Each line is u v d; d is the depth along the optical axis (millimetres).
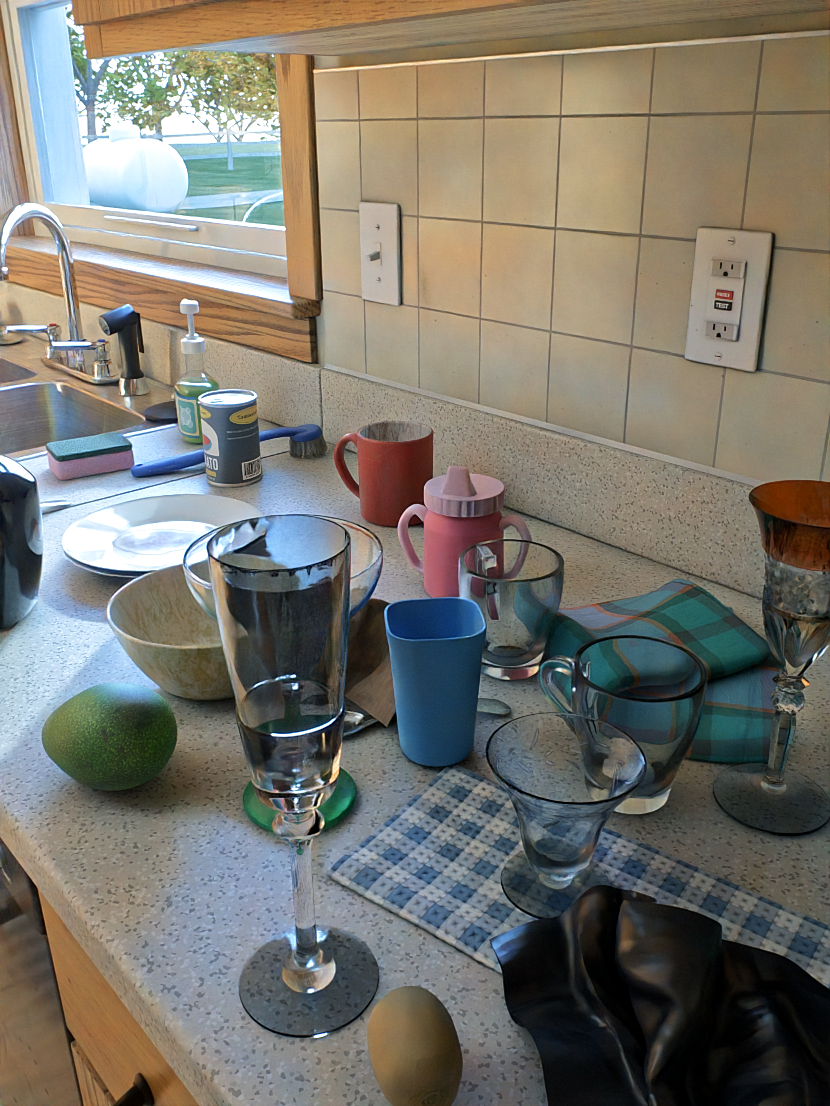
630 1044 428
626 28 837
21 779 642
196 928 521
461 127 1001
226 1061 446
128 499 1126
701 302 841
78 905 539
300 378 1323
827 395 784
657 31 819
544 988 474
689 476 891
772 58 745
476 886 544
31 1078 952
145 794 627
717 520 881
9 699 733
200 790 630
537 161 940
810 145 741
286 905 536
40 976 780
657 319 886
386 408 1199
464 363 1091
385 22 648
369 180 1129
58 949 664
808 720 695
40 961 763
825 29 710
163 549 961
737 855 568
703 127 802
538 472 1034
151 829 595
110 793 628
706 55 784
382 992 481
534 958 476
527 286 992
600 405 962
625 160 866
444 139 1023
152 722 597
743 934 509
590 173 898
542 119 922
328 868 562
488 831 586
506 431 1053
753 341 814
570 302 956
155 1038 486
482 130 981
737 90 772
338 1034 459
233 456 1145
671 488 910
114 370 1626
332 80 1130
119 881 554
